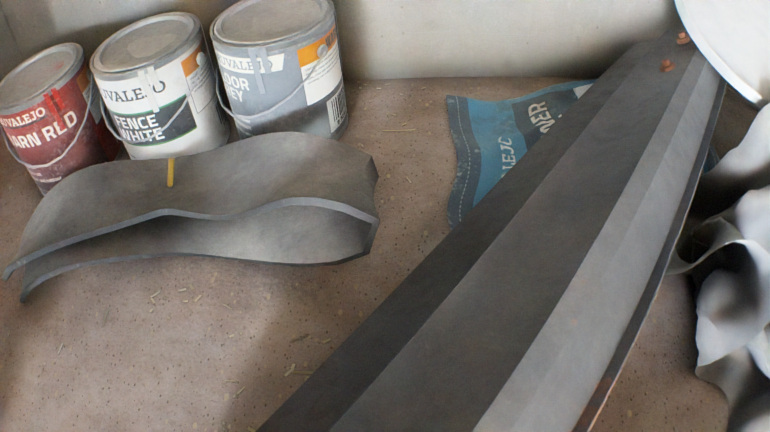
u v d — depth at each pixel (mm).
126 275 627
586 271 363
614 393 496
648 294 390
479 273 419
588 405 338
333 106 726
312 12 659
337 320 575
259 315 583
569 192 462
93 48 788
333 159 611
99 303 600
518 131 738
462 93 831
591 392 343
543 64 838
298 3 682
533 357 322
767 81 566
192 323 579
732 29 593
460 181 690
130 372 537
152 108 645
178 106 666
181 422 499
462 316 394
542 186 477
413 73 859
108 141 744
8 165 806
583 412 335
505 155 705
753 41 589
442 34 801
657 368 508
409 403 345
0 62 780
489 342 354
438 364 364
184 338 566
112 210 609
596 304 353
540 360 321
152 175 670
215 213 607
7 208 729
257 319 580
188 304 596
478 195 667
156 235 636
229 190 629
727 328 403
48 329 575
